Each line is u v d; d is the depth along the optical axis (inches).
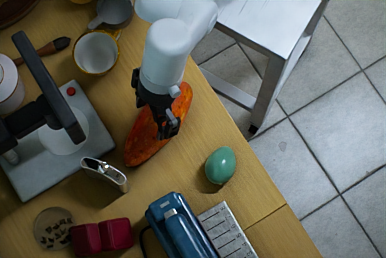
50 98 47.53
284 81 88.39
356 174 94.19
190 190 59.57
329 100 96.49
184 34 48.43
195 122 60.92
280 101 96.35
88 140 59.45
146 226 58.83
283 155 94.65
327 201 93.31
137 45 62.44
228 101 96.24
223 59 97.60
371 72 97.50
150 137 57.81
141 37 62.62
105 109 61.07
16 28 62.66
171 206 55.28
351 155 94.78
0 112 60.02
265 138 95.14
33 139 59.40
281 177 93.96
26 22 62.80
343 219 92.79
